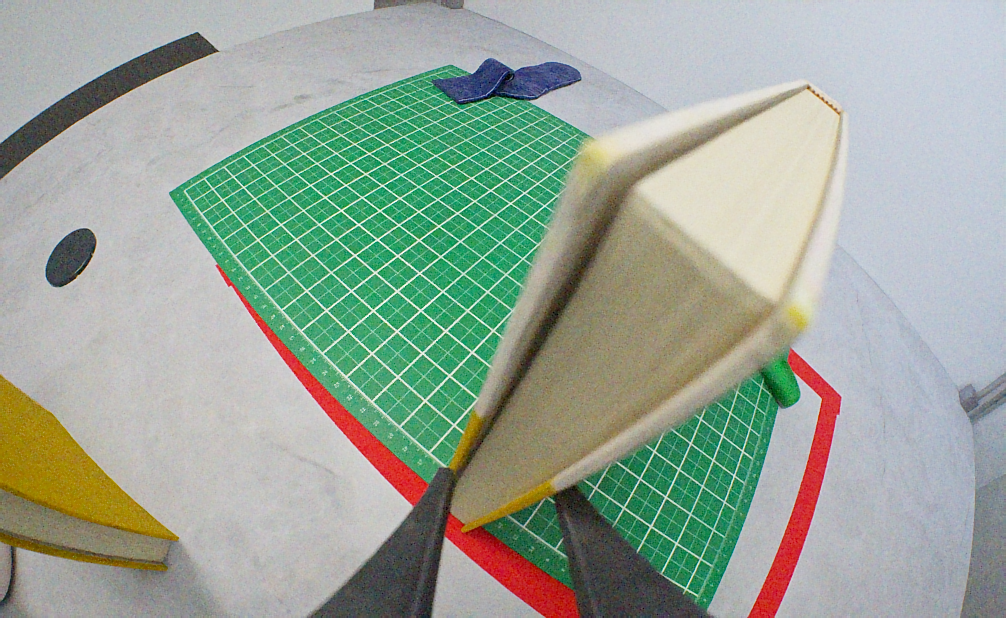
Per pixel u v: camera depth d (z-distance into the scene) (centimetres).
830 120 10.1
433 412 26.0
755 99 6.4
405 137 42.8
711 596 21.3
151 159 33.9
